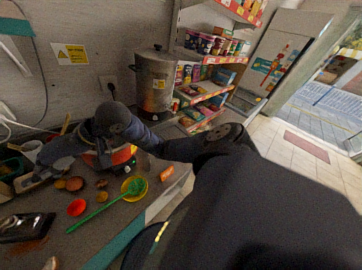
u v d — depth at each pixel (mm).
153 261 142
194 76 1103
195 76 1109
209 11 836
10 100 471
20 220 365
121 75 713
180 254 95
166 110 781
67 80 555
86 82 611
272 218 101
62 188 515
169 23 732
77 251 395
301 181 138
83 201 468
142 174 628
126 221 476
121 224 466
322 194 130
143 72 590
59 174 305
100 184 528
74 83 580
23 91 481
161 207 1173
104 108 237
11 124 511
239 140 224
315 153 2555
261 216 101
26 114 526
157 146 451
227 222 93
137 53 550
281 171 143
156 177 631
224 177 133
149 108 719
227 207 101
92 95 666
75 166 592
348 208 123
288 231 96
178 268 85
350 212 120
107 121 236
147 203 536
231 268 73
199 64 1100
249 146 234
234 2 638
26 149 539
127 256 797
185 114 1245
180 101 1244
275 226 97
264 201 111
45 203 468
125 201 525
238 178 125
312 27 1465
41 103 539
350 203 129
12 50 407
